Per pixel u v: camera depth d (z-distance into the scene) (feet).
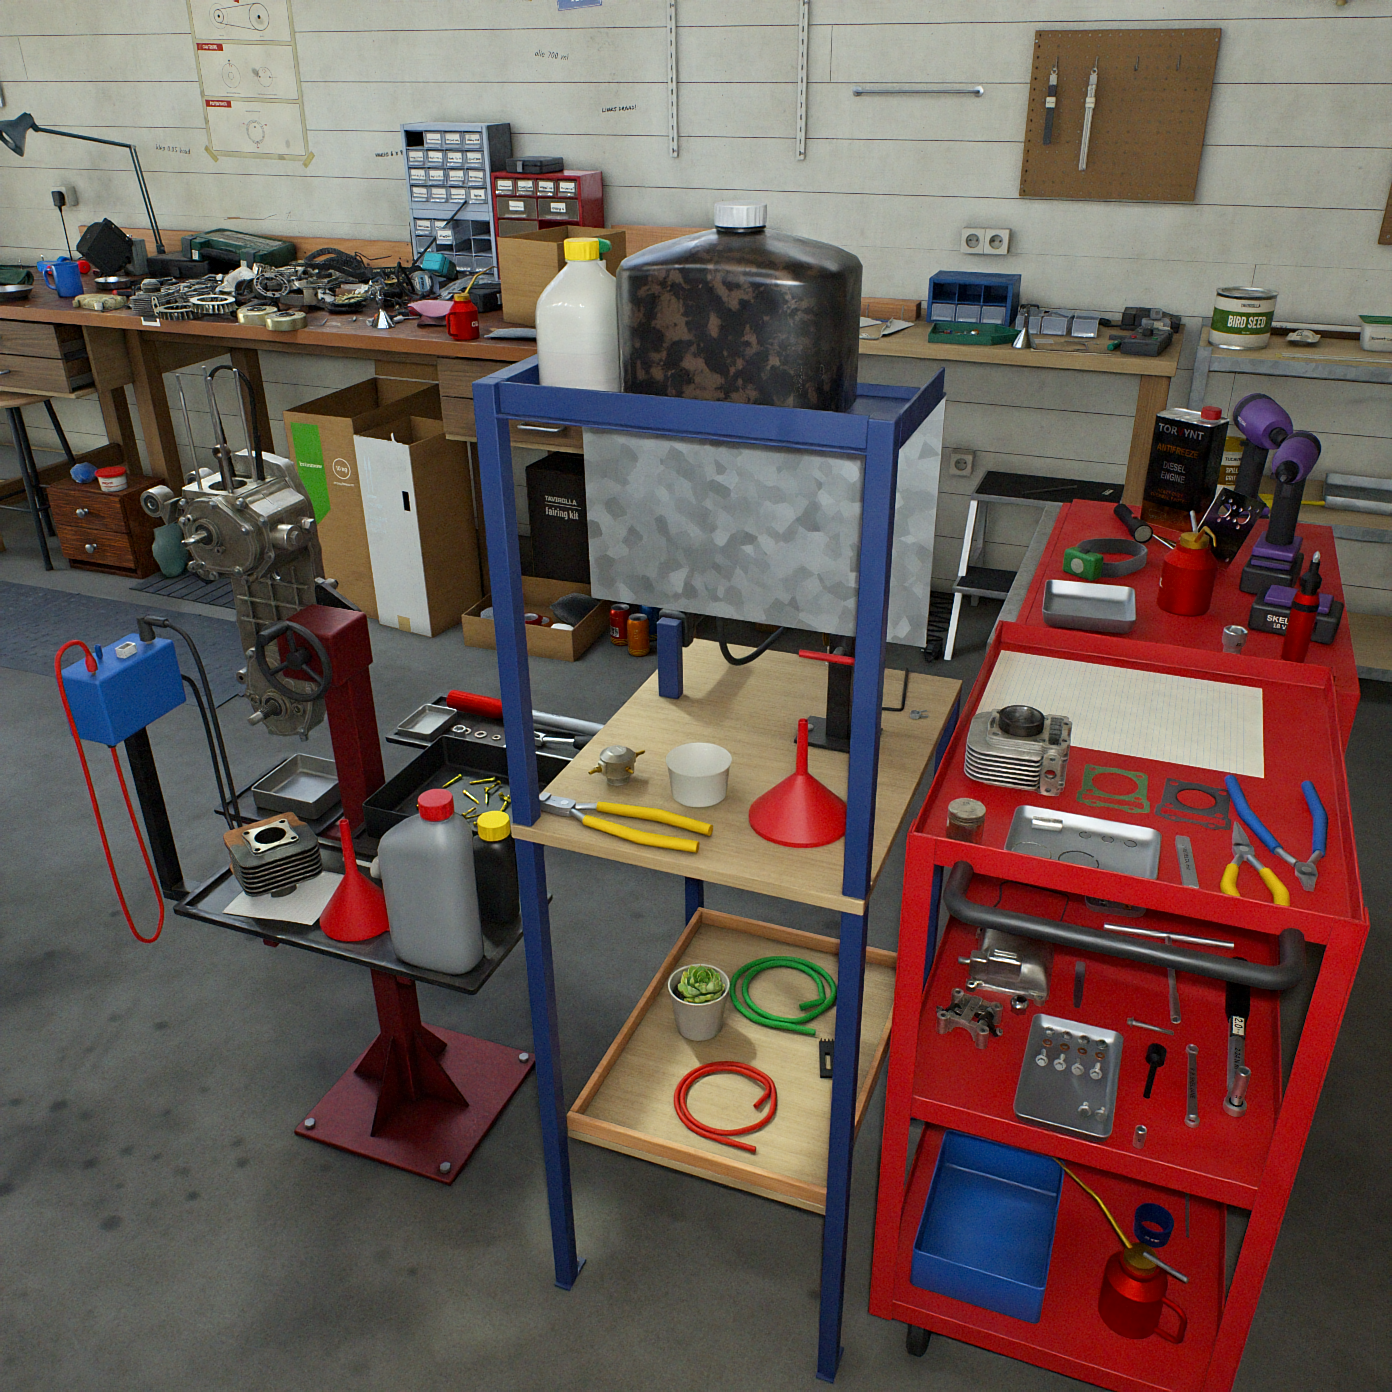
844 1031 4.591
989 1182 5.904
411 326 11.535
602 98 12.389
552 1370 5.561
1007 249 11.528
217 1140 6.747
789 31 11.500
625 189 12.705
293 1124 6.844
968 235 11.593
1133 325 11.096
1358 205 10.487
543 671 11.779
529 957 5.031
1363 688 11.341
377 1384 5.509
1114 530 7.145
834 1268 5.182
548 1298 5.881
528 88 12.614
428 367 13.134
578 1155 6.637
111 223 13.836
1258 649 5.736
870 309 11.700
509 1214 6.305
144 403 13.640
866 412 3.979
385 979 6.563
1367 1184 6.429
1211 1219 5.719
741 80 11.839
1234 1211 6.288
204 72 13.851
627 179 12.651
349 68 13.216
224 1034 7.473
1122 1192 5.857
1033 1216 5.731
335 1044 7.391
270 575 6.026
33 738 10.707
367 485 12.027
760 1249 6.111
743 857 4.526
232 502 5.544
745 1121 5.576
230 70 13.725
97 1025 7.550
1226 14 10.243
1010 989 5.347
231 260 13.730
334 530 12.581
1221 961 3.695
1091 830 4.350
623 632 12.179
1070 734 4.648
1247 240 10.895
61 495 13.701
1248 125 10.524
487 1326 5.754
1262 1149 4.593
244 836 5.433
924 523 4.426
